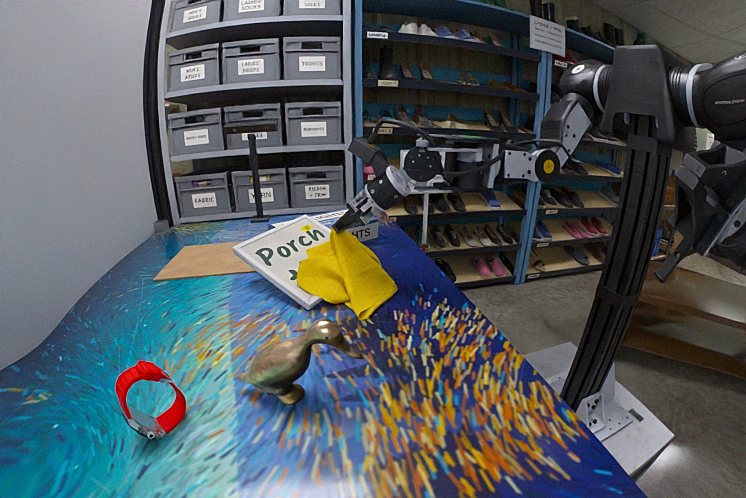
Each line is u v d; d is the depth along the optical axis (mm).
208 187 1438
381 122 468
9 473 180
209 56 1217
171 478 210
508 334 1690
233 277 605
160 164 871
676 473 725
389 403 321
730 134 247
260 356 298
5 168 293
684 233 186
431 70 1874
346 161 1552
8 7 320
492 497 216
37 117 333
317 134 1486
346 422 296
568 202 2173
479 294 2129
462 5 1494
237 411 300
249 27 1254
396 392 336
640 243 443
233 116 1356
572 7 1927
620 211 472
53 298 384
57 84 363
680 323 1389
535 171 485
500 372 361
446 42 1521
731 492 664
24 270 313
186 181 1407
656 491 689
